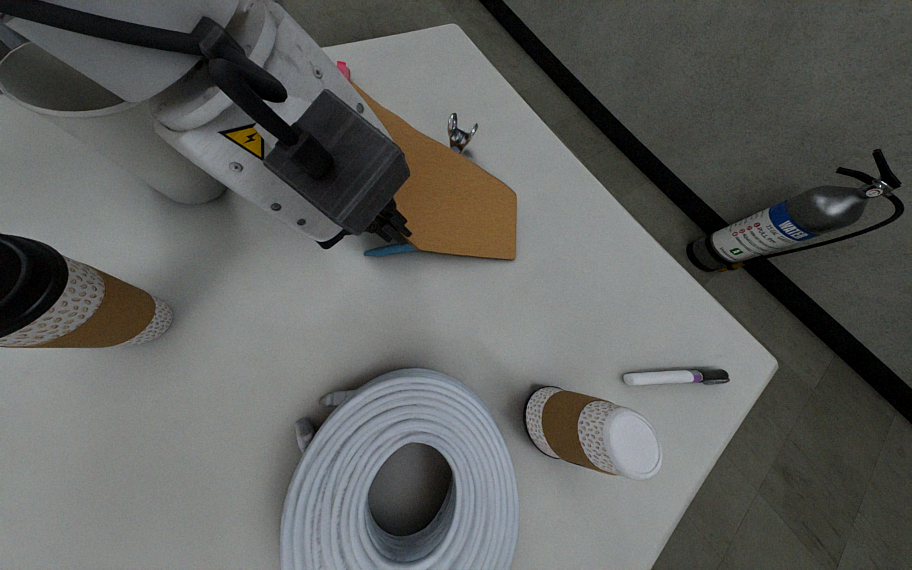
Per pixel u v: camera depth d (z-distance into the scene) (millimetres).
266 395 242
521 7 1713
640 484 276
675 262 394
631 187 1545
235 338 253
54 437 211
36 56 203
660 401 312
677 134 1406
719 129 1285
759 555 979
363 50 426
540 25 1672
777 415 1190
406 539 211
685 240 1471
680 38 1247
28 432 210
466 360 285
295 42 133
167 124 126
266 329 260
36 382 220
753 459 1099
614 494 268
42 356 226
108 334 198
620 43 1415
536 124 446
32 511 197
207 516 210
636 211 1483
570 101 1723
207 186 281
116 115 198
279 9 132
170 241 273
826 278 1267
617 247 384
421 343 283
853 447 1203
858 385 1328
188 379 236
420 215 323
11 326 150
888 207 1058
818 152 1113
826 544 1037
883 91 957
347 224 112
